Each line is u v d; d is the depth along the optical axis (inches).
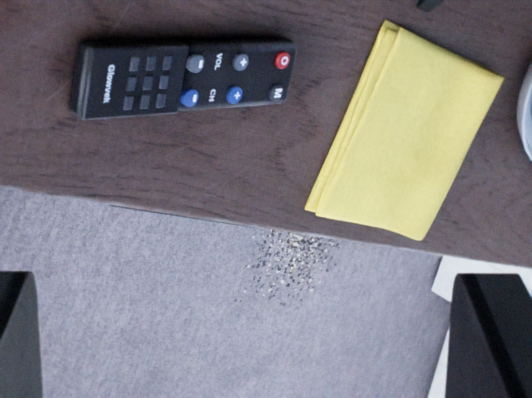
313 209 34.80
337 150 34.38
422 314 103.93
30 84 26.73
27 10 25.94
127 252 77.92
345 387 100.45
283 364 93.57
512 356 4.52
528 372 4.40
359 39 33.39
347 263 94.00
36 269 73.42
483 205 40.81
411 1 34.23
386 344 102.03
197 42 28.90
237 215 32.87
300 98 32.73
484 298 4.98
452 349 5.40
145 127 29.45
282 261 88.65
